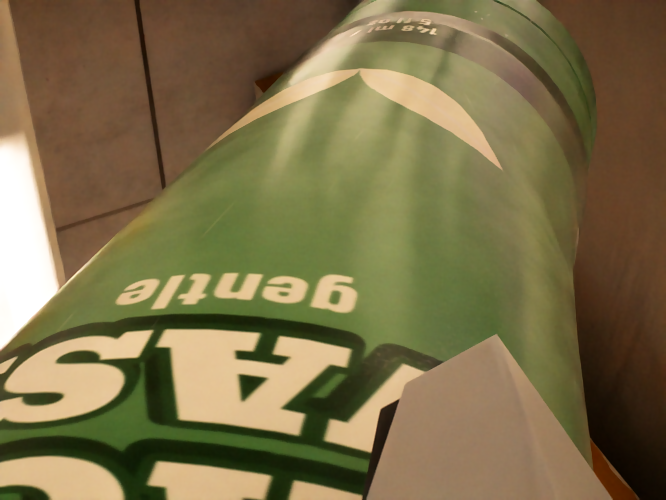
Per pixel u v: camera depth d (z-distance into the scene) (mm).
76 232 1453
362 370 86
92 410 86
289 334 89
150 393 86
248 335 89
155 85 1386
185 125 1428
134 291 97
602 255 1107
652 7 931
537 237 110
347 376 85
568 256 120
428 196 105
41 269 403
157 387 86
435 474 54
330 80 127
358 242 98
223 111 1437
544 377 92
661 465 1111
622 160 1033
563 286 110
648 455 1128
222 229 102
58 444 84
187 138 1439
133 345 91
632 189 1031
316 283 94
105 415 85
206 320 91
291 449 80
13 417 88
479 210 107
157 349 90
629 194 1038
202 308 93
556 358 96
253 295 93
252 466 79
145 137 1418
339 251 97
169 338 90
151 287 97
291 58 1431
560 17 1056
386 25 143
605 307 1128
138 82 1377
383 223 101
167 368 88
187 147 1445
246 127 122
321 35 1429
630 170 1026
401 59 131
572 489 52
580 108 154
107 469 81
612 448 1188
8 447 85
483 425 55
